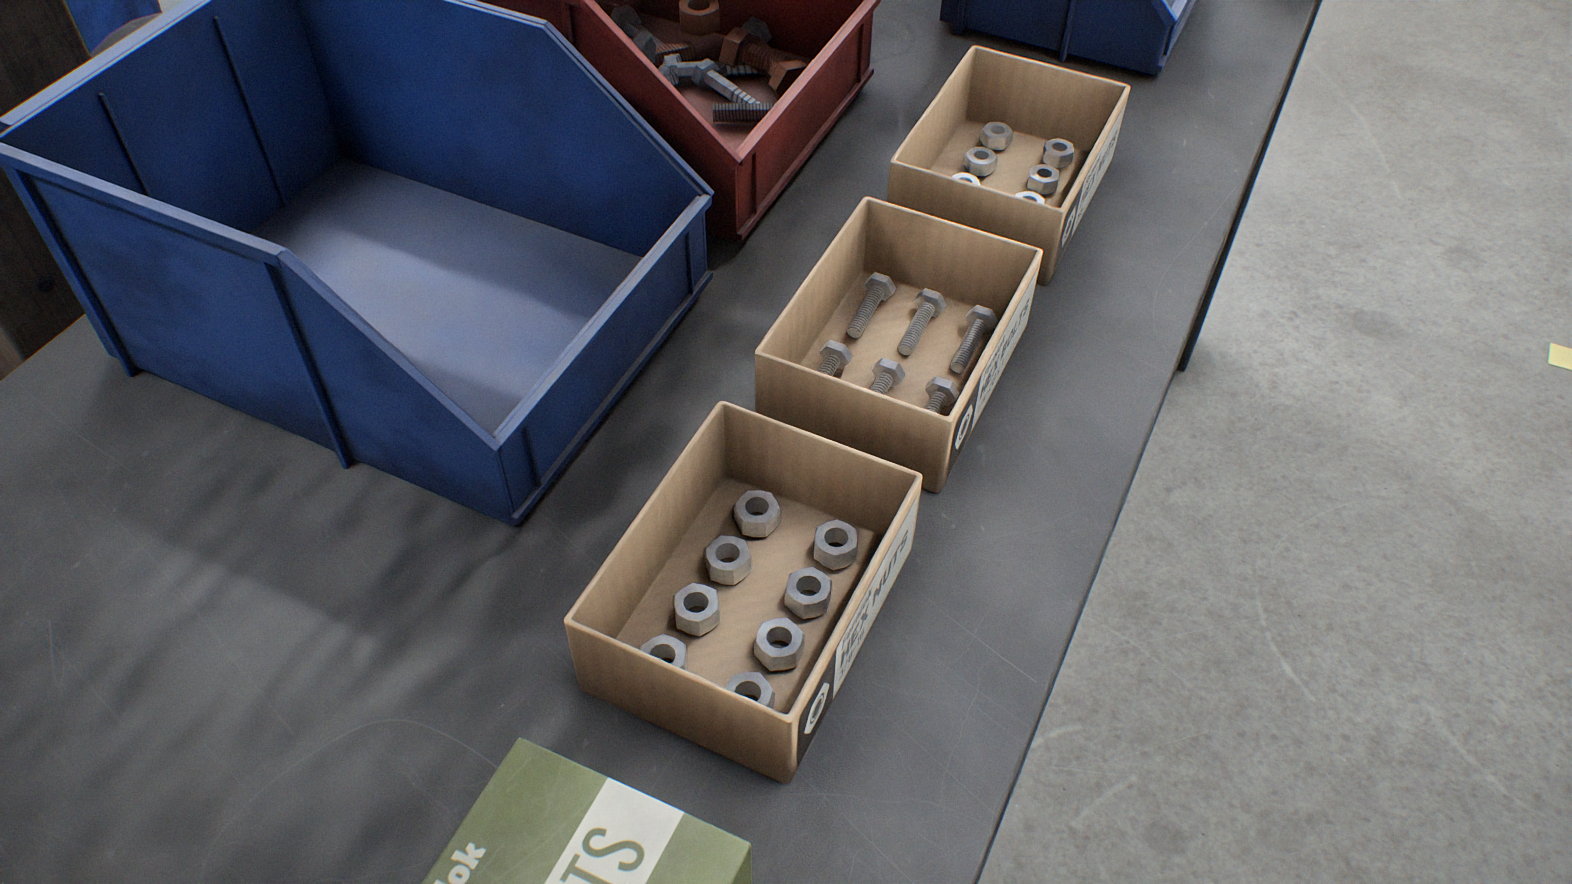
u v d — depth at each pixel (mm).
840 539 422
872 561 375
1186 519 814
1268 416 875
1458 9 1242
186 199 488
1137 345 494
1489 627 760
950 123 572
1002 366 474
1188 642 752
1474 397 889
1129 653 747
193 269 403
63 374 481
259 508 438
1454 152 1083
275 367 425
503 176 522
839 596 412
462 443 403
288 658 398
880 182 563
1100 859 663
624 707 383
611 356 453
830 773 372
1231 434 864
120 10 1087
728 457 438
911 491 393
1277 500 825
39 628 405
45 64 481
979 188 497
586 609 370
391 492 443
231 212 512
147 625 406
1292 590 778
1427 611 768
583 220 519
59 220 422
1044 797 686
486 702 388
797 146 555
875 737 380
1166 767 698
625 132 472
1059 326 501
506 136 504
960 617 409
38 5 470
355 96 530
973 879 352
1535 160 1076
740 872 310
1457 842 670
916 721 384
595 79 463
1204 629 758
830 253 471
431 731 381
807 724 359
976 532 432
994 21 634
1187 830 674
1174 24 593
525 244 523
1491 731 714
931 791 369
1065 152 561
